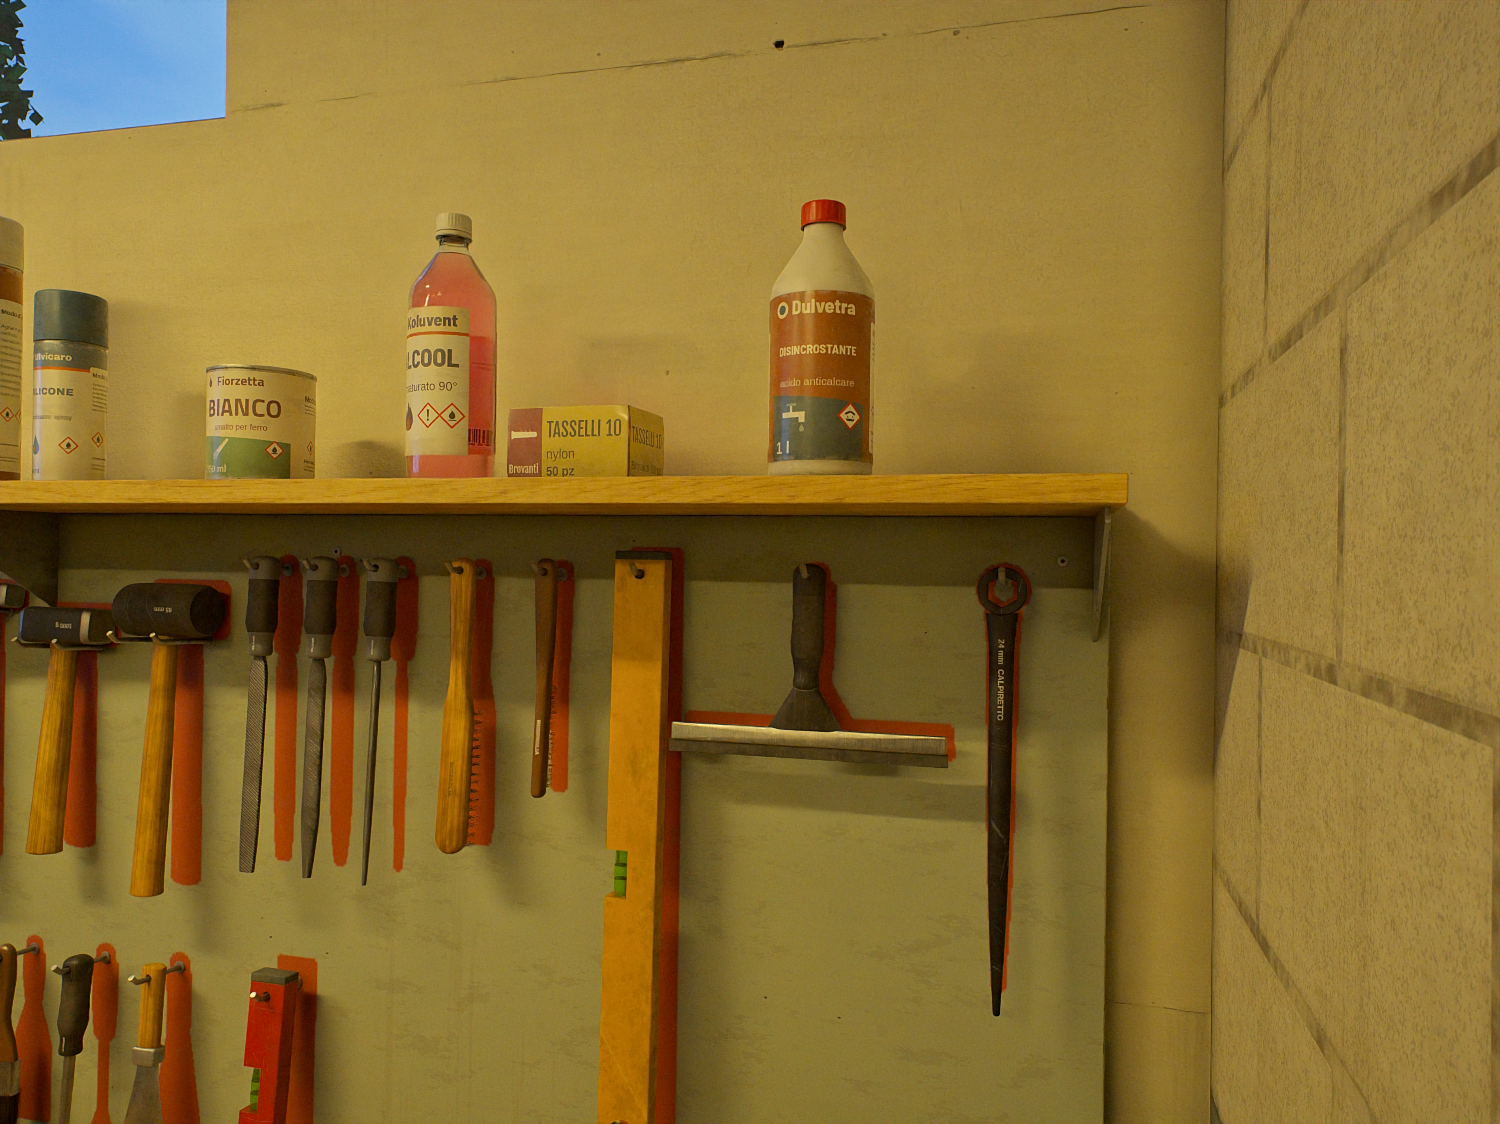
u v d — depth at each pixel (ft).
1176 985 3.108
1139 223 3.147
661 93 3.539
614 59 3.584
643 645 3.250
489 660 3.563
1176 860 3.110
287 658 3.768
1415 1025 1.438
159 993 3.741
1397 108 1.565
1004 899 2.934
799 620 3.121
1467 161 1.303
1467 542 1.282
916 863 3.191
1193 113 3.110
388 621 3.493
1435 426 1.391
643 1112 3.182
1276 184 2.366
